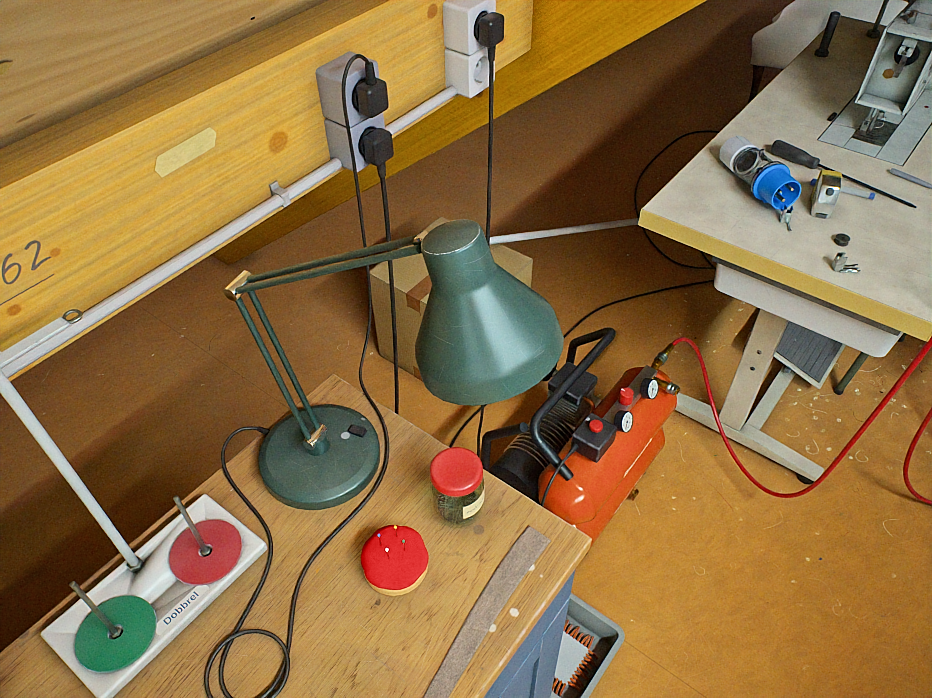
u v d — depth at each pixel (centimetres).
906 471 181.0
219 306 247.0
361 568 89.7
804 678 162.0
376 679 80.7
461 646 82.9
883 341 134.5
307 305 246.7
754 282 144.0
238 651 83.1
